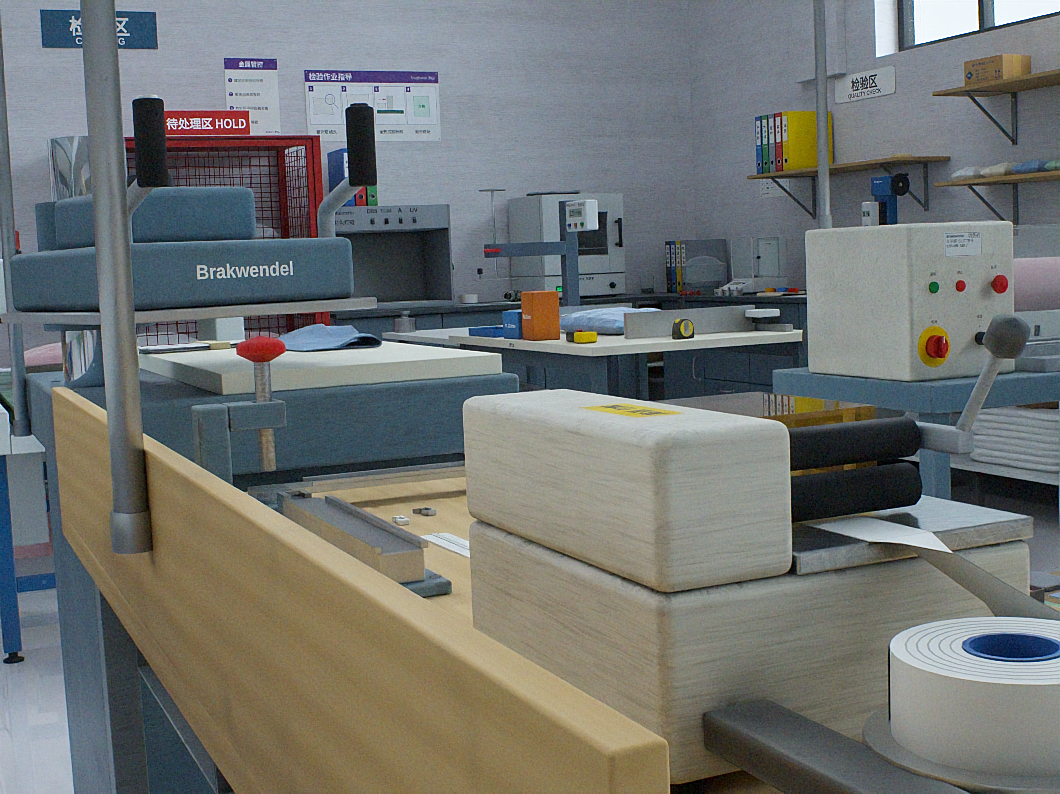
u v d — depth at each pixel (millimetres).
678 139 8805
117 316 1005
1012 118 6294
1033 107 6180
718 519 688
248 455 1924
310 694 632
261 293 1847
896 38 7187
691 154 8851
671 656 683
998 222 2883
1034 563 4658
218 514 792
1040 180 6110
